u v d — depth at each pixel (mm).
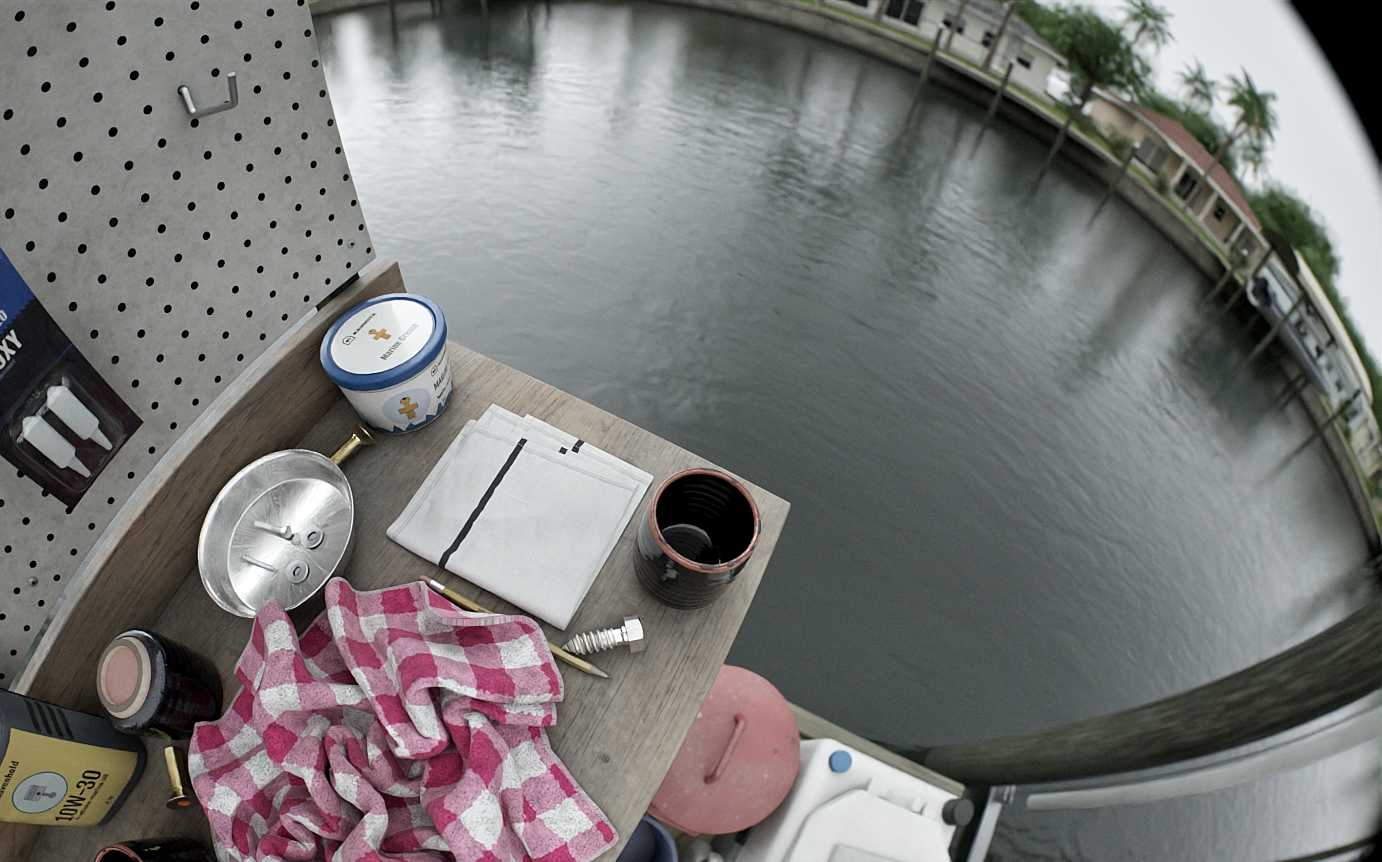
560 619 351
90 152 141
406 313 400
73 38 85
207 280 265
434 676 270
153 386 262
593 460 426
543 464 420
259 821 262
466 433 437
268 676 260
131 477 271
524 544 384
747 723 771
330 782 269
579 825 285
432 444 433
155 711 234
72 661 253
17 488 181
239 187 247
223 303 287
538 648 330
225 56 176
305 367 396
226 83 190
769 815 780
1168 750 640
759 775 728
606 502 403
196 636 335
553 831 279
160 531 315
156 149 178
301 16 197
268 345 344
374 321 395
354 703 285
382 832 230
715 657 348
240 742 288
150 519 302
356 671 289
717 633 356
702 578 296
